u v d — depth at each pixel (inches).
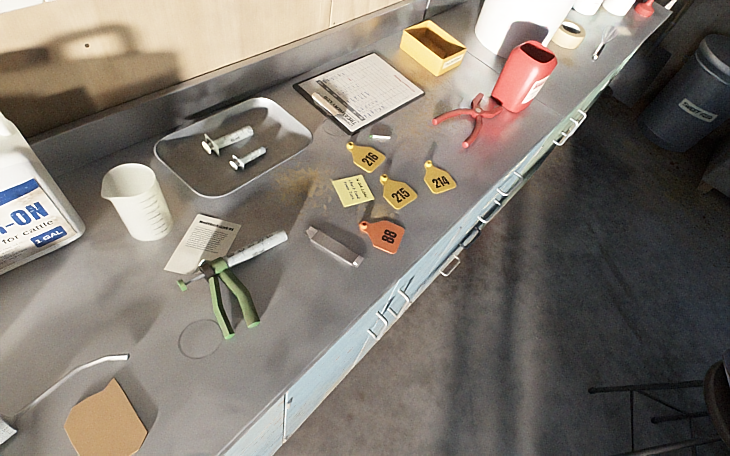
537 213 89.77
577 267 83.51
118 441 22.36
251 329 27.30
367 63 47.08
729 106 101.69
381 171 38.20
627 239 91.53
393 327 66.88
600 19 69.17
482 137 44.56
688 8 106.64
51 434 21.99
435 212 36.86
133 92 31.50
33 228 24.82
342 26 44.12
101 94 29.76
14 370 23.19
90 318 25.56
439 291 72.75
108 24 27.07
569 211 92.46
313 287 29.97
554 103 51.62
